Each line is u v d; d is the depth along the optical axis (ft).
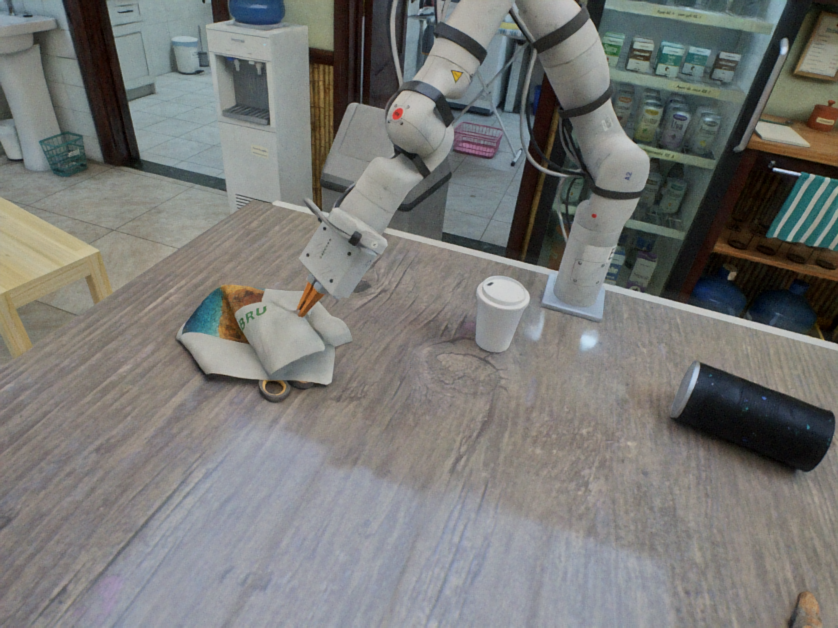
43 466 2.220
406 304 3.408
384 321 3.245
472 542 2.125
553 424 2.681
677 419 2.782
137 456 2.308
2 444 2.287
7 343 5.007
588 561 2.098
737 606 1.990
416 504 2.244
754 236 6.528
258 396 2.660
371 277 3.626
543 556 2.101
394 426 2.581
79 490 2.148
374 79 8.694
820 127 5.939
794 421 2.421
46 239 5.476
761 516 2.331
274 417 2.560
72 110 10.120
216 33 6.954
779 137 5.423
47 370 2.668
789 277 7.371
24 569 1.870
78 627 1.737
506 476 2.400
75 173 10.171
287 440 2.456
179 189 9.965
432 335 3.176
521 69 15.649
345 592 1.922
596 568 2.077
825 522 2.328
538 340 3.225
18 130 9.790
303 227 4.112
